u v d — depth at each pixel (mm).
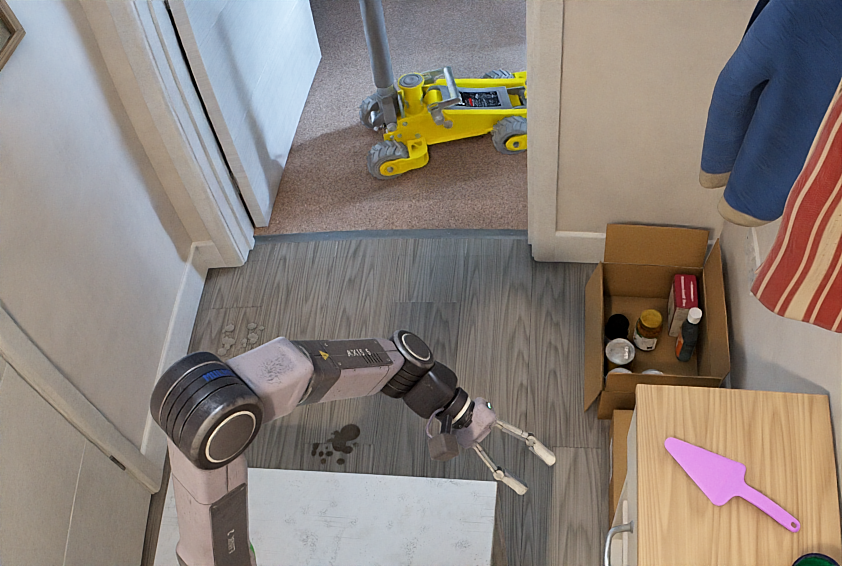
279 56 2132
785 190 1370
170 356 2084
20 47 1001
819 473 1210
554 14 1405
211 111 1790
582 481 2094
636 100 1671
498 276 2270
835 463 1262
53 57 1128
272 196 2318
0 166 1086
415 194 2359
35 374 1397
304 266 2279
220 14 1600
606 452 2118
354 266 2279
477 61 2551
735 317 1983
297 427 2128
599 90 1646
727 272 2066
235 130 1924
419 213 2336
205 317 2230
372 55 1990
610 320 2113
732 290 2012
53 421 1518
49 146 1260
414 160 2301
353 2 2689
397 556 1347
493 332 2216
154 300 1970
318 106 2486
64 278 1479
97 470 1743
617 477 1950
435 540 1356
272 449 2109
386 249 2296
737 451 1218
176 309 2098
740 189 1391
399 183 2372
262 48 1972
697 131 1758
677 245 2036
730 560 1169
